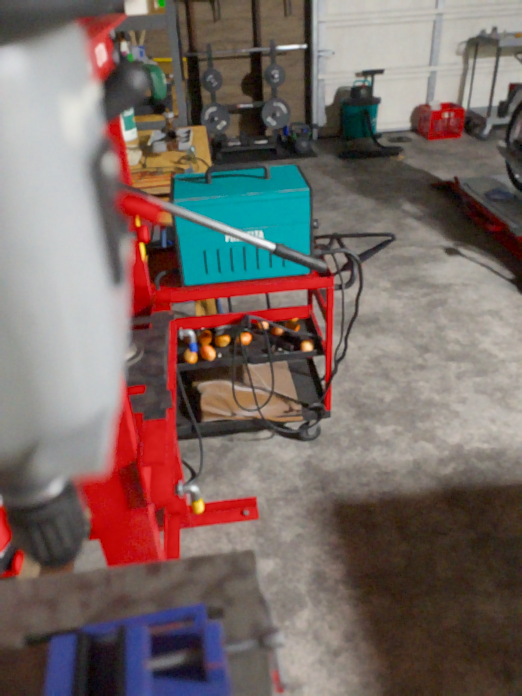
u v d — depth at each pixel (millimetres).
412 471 2022
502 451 2082
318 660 1490
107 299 263
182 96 2815
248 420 2044
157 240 3625
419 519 1848
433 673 1448
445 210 4087
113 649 556
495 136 5676
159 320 1326
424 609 1592
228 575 636
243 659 558
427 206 4171
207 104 5373
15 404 254
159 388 1114
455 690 1412
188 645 556
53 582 639
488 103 5385
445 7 5434
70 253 232
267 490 1983
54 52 212
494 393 2359
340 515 1877
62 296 235
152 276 1888
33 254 221
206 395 2106
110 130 1178
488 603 1597
